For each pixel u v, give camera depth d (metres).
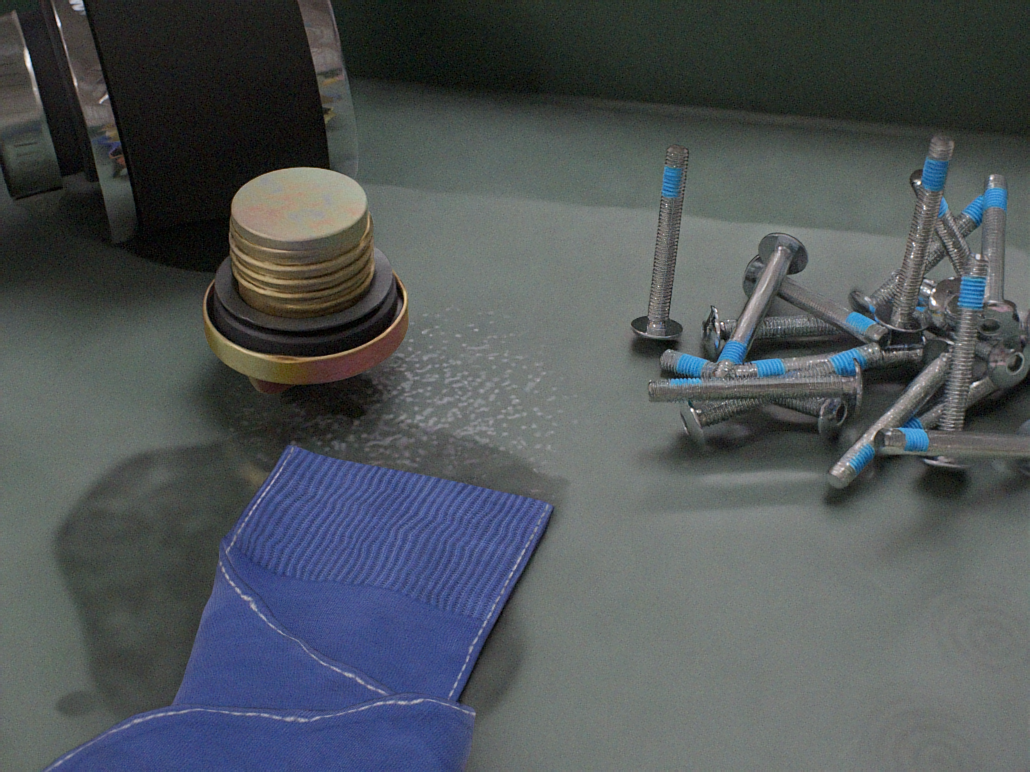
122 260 0.609
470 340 0.570
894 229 0.605
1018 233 0.600
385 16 0.671
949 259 0.549
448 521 0.504
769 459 0.524
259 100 0.570
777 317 0.559
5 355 0.574
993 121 0.639
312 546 0.499
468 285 0.591
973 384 0.531
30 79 0.573
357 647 0.466
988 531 0.499
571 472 0.523
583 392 0.549
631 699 0.460
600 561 0.496
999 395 0.541
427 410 0.544
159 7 0.561
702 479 0.519
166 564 0.502
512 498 0.510
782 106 0.654
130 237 0.597
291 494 0.513
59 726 0.460
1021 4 0.615
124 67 0.559
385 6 0.669
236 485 0.522
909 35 0.630
